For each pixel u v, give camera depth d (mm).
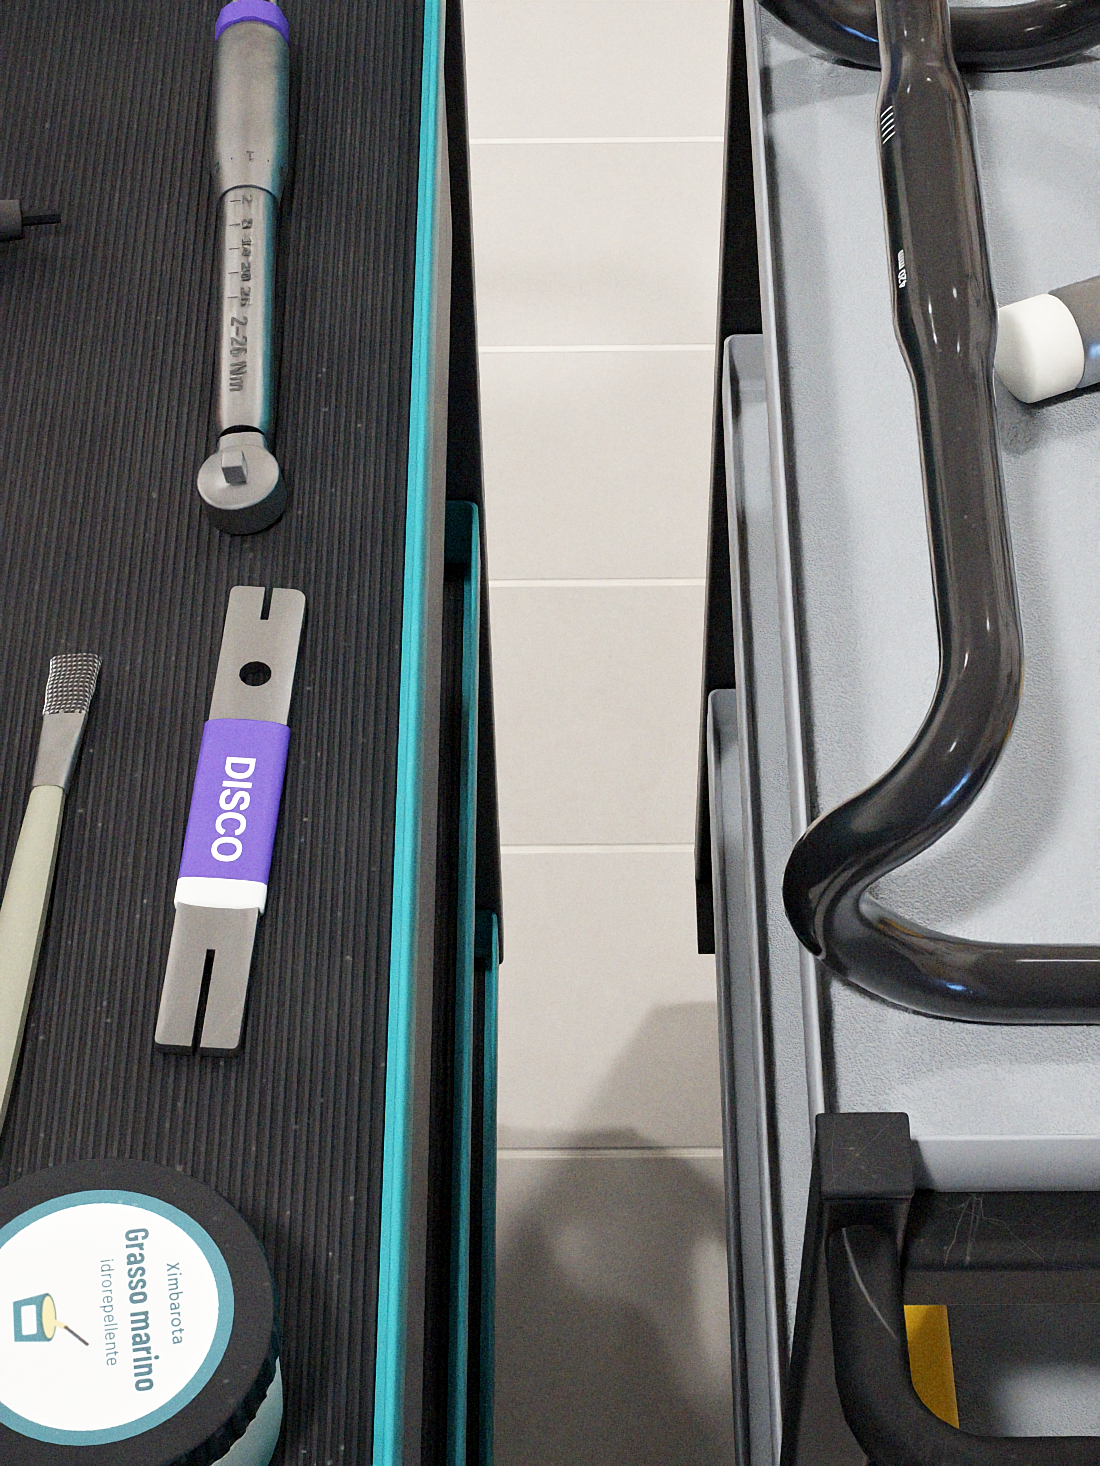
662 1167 1740
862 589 1023
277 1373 731
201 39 1055
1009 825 965
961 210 941
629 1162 1742
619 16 2333
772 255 1118
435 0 1013
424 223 951
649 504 2038
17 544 919
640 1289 1694
